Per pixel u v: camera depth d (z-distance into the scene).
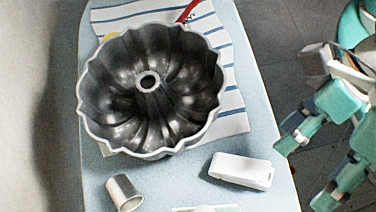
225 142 0.620
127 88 0.680
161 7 0.785
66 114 1.077
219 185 0.585
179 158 0.616
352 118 0.595
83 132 0.660
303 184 1.209
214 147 0.618
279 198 0.562
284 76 1.680
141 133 0.637
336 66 0.274
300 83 1.652
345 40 0.616
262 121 0.631
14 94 0.732
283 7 1.890
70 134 1.077
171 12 0.776
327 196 0.311
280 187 0.571
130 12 0.792
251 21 1.861
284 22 1.838
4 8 0.717
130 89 0.677
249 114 0.640
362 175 0.277
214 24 0.746
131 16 0.785
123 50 0.661
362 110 0.557
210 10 0.766
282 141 0.465
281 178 0.578
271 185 0.575
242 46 0.713
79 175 1.074
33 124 0.812
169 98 0.612
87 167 0.625
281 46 1.764
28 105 0.802
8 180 0.622
